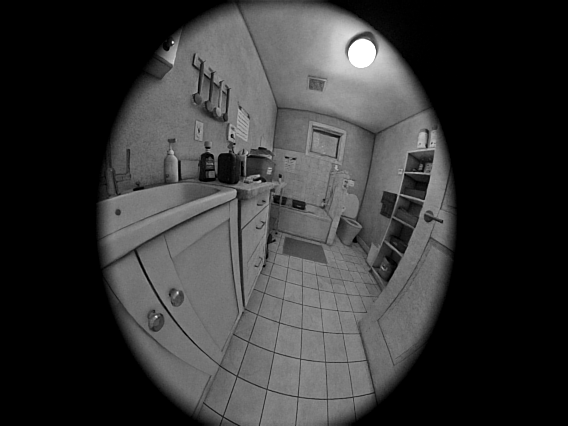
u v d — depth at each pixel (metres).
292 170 2.348
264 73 1.055
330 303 0.862
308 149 2.129
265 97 1.317
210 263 0.292
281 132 2.153
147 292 0.095
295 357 0.489
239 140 1.018
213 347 0.295
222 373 0.344
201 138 0.559
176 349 0.134
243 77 0.729
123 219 0.157
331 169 2.139
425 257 0.256
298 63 0.843
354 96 1.030
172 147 0.384
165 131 0.318
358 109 1.240
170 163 0.330
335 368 0.406
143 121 0.199
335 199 1.714
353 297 0.905
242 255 0.505
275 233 1.920
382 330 0.398
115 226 0.129
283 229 2.005
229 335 0.450
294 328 0.664
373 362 0.338
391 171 1.217
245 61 0.654
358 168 1.960
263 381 0.359
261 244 0.864
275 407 0.251
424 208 0.290
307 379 0.374
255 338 0.570
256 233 0.694
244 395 0.281
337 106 1.421
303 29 0.438
